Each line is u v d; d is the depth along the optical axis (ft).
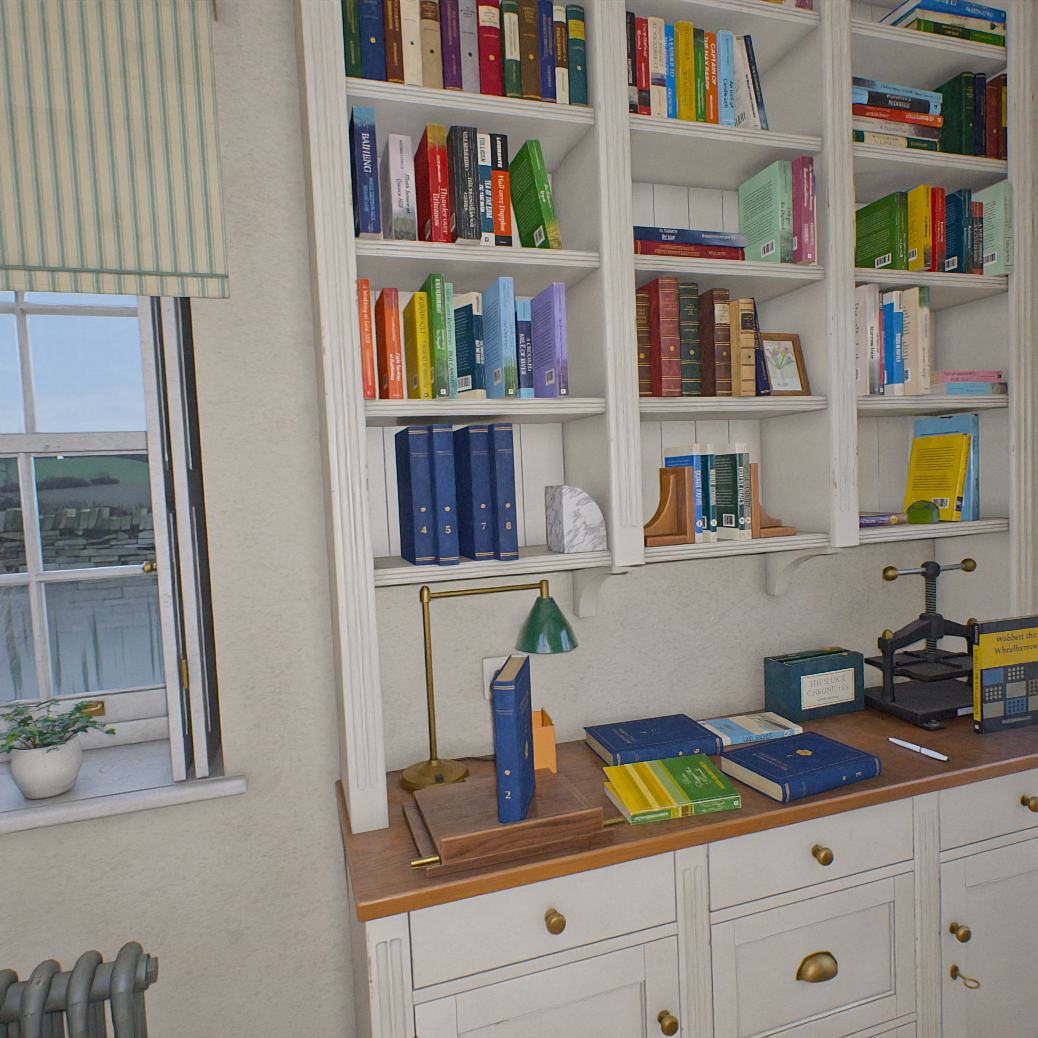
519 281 4.412
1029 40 5.065
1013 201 5.087
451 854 3.369
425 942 3.359
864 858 4.157
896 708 5.138
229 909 4.399
